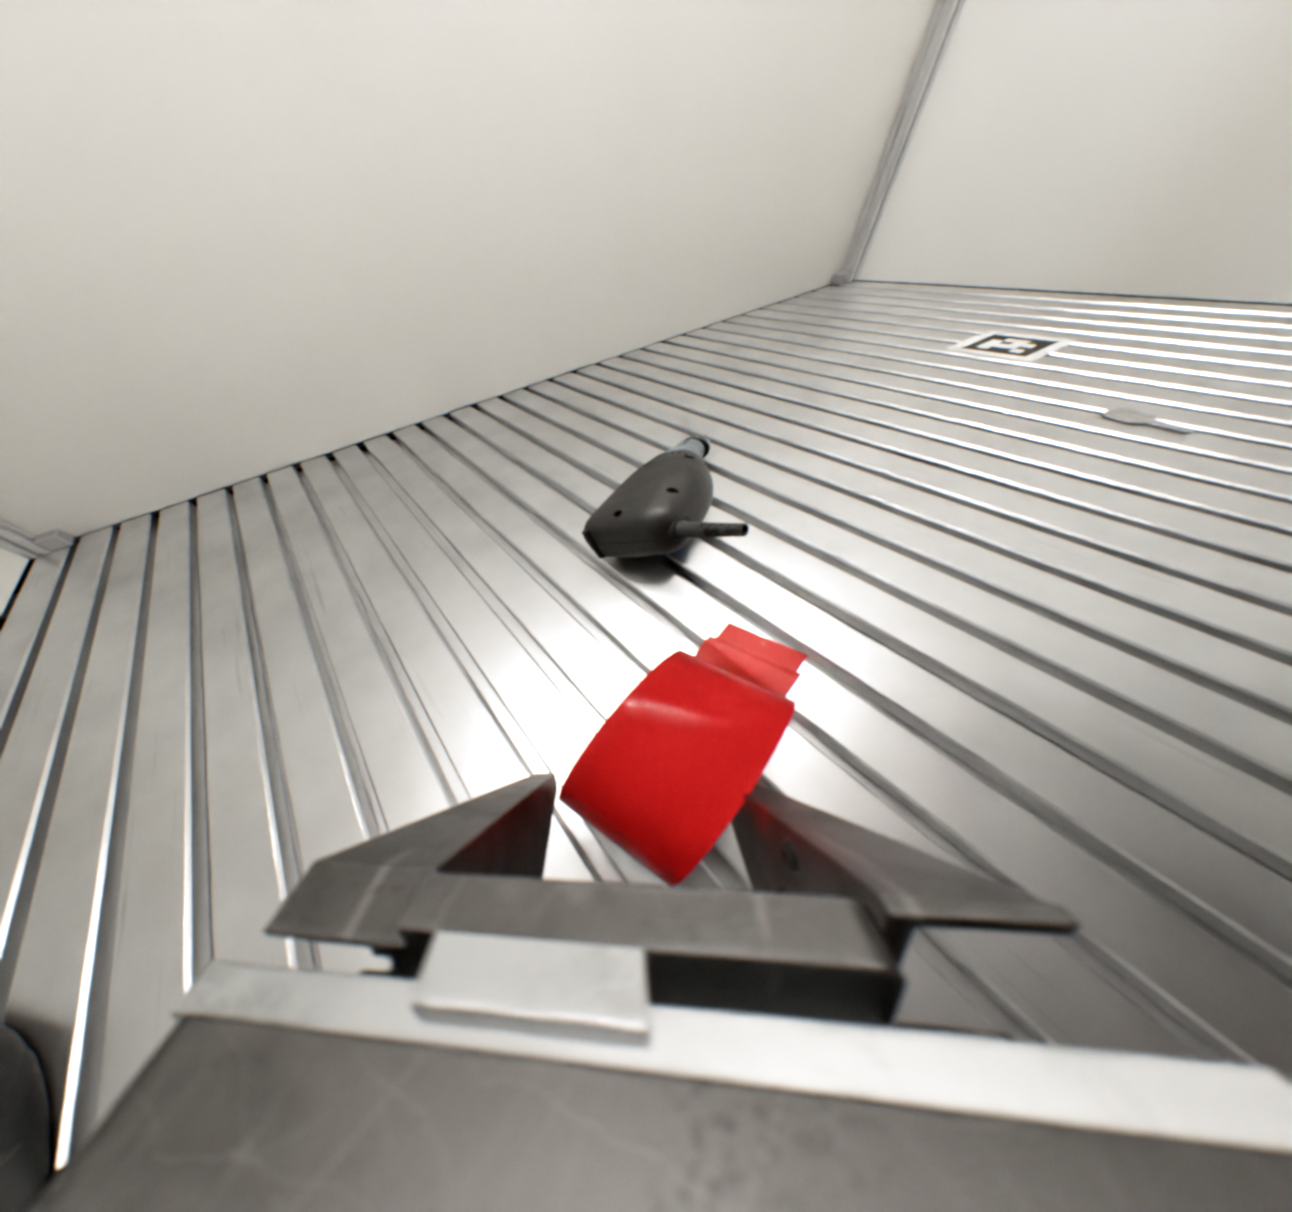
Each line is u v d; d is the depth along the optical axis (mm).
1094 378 366
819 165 521
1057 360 398
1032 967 131
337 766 212
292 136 308
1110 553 241
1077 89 426
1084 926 135
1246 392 321
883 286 633
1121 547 237
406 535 348
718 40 385
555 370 554
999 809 160
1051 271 514
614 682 223
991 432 338
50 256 296
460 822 80
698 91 406
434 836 71
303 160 319
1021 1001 126
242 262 343
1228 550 229
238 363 390
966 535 263
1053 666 198
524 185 395
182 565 364
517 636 268
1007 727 180
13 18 232
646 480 266
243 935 166
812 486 316
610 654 236
